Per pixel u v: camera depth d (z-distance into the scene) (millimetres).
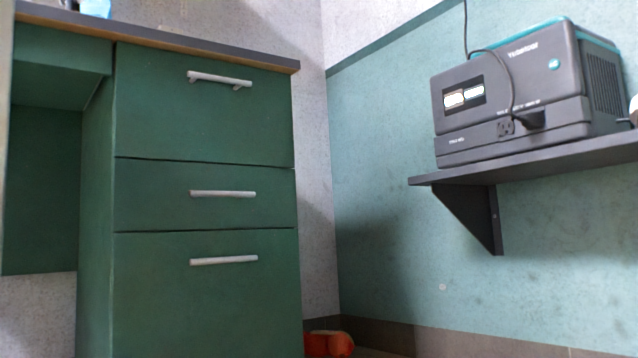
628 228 902
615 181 925
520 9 1116
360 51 1625
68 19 814
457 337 1227
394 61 1478
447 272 1266
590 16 979
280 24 1715
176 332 855
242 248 959
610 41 886
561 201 1013
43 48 804
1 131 658
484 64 931
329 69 1778
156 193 876
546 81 821
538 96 832
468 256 1211
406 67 1432
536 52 839
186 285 880
